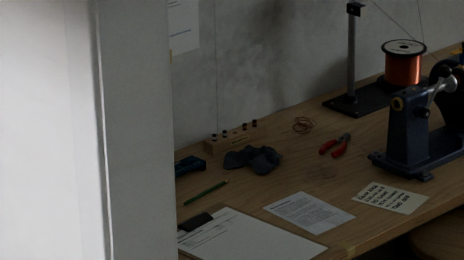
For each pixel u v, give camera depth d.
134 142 1.710
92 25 1.611
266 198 3.007
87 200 1.735
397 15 3.691
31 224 1.905
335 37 3.541
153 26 1.671
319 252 2.765
